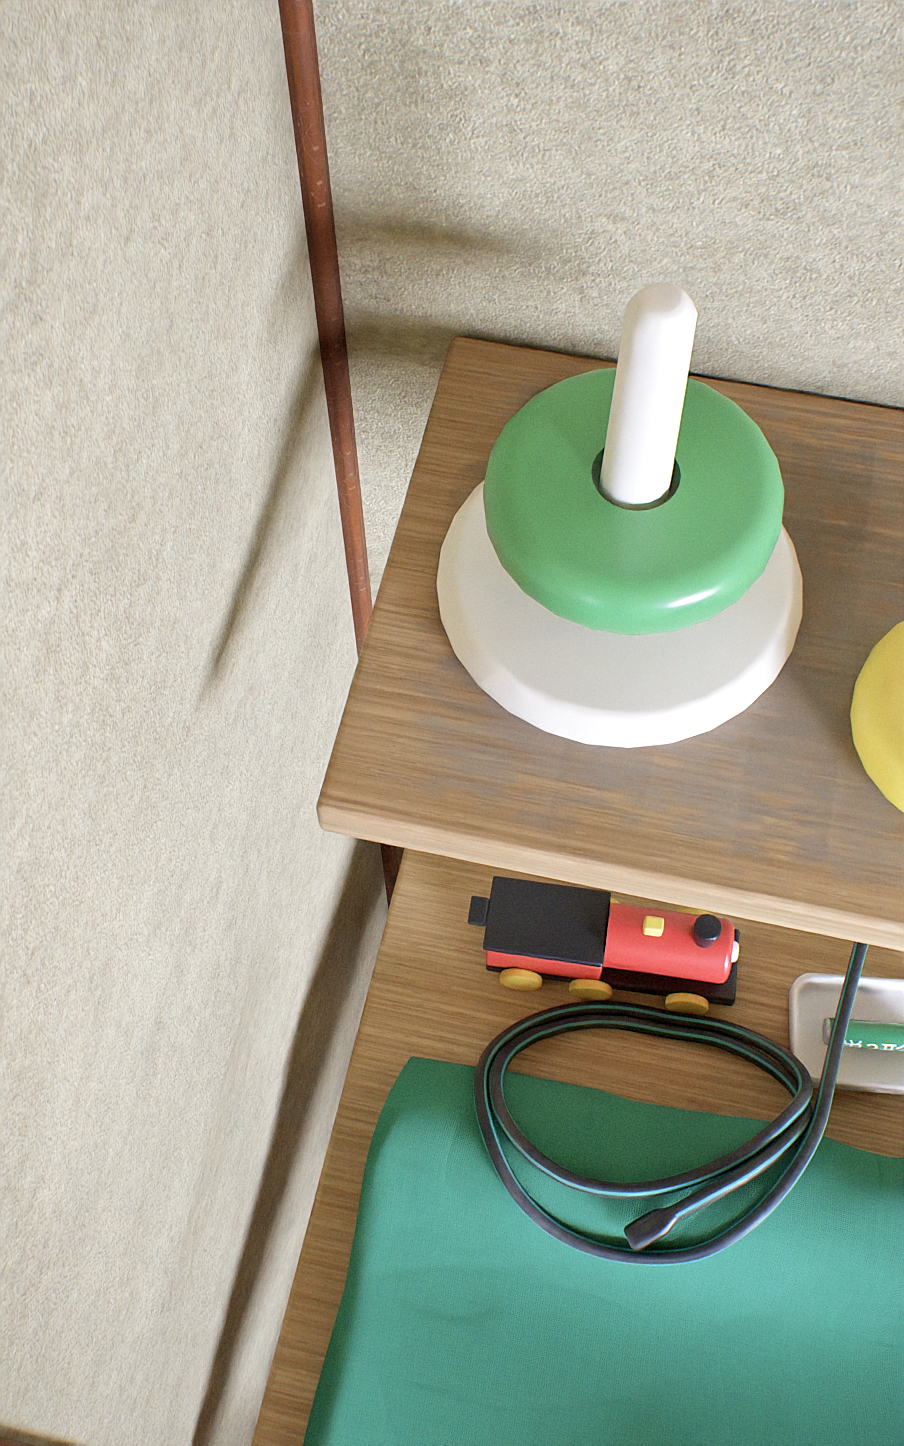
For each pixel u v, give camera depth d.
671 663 0.499
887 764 0.478
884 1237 0.743
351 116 0.508
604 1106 0.791
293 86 0.492
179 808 0.529
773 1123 0.766
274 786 0.670
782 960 0.866
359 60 0.487
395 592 0.533
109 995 0.490
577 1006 0.848
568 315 0.565
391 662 0.520
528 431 0.481
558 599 0.463
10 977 0.402
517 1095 0.800
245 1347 0.875
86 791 0.432
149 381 0.419
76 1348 0.531
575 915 0.834
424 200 0.532
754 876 0.483
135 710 0.461
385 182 0.529
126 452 0.412
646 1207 0.759
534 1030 0.837
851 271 0.517
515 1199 0.765
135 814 0.481
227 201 0.455
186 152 0.413
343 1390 0.753
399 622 0.527
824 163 0.482
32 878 0.404
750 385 0.573
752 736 0.505
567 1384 0.752
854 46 0.444
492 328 0.580
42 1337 0.490
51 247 0.341
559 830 0.491
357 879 0.953
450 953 0.871
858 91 0.457
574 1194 0.765
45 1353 0.496
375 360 0.611
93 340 0.375
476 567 0.517
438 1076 0.812
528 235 0.535
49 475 0.364
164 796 0.508
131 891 0.492
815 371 0.561
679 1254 0.749
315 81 0.493
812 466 0.554
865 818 0.491
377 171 0.526
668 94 0.472
